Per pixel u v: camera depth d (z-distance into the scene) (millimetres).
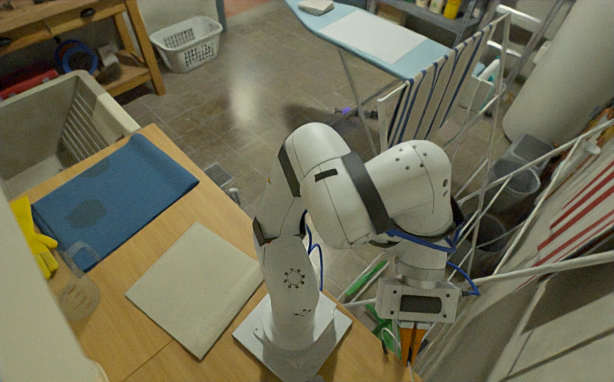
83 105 1369
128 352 675
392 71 1390
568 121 1991
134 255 813
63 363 130
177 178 947
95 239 830
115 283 767
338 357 685
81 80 1385
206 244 836
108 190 927
